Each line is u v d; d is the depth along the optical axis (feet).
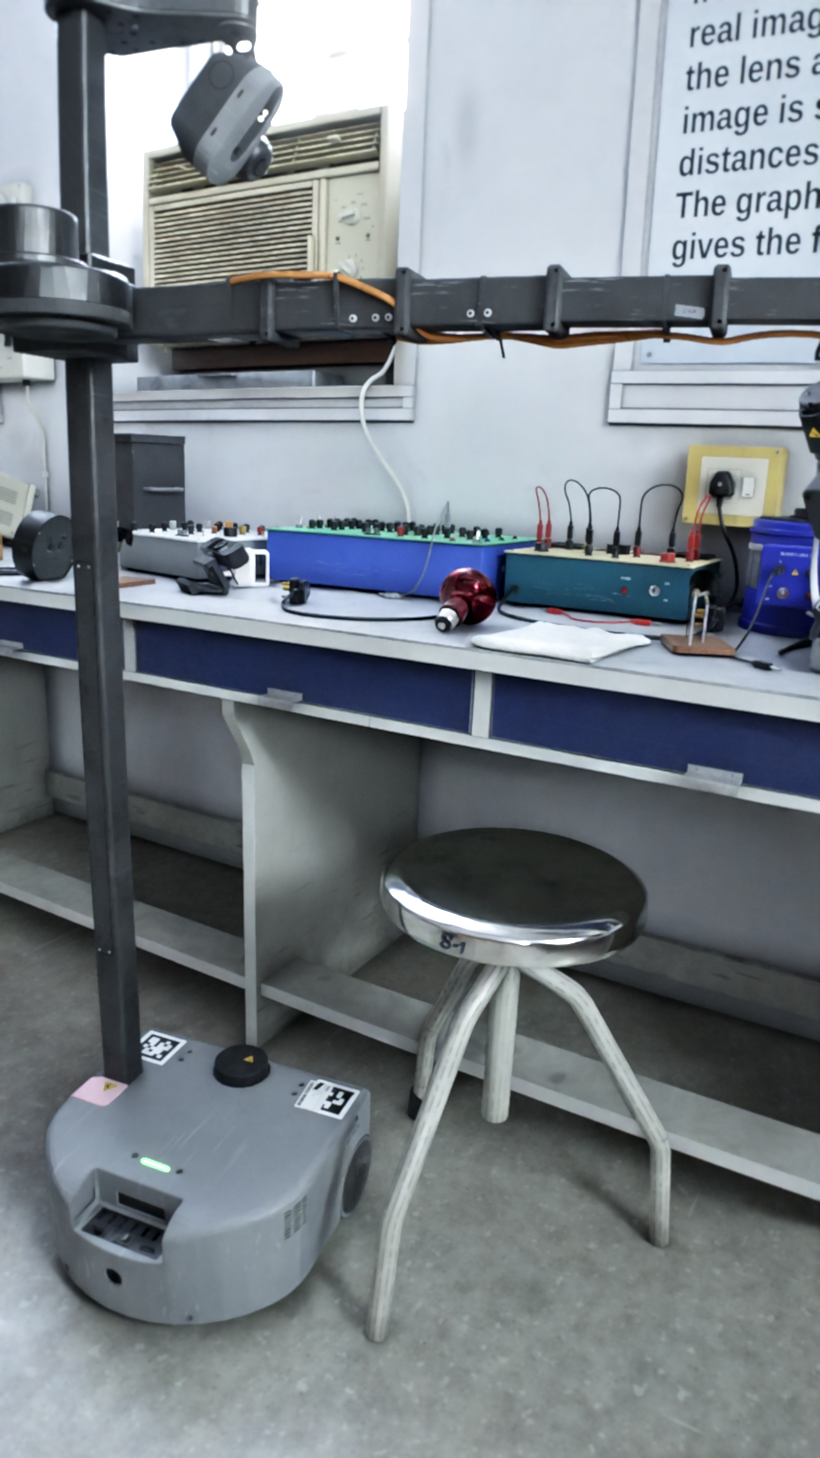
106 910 3.592
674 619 4.358
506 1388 3.081
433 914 3.074
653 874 5.482
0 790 7.612
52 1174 3.304
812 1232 3.795
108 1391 3.001
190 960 5.108
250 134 3.046
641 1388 3.090
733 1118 3.926
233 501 6.472
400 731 3.843
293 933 5.069
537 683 3.489
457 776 6.025
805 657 3.635
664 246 4.691
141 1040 4.100
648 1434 2.925
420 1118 3.231
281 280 2.640
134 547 5.576
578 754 3.479
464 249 5.245
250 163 3.101
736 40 4.306
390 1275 3.195
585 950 2.985
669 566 4.307
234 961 5.071
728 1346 3.256
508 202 5.059
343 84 6.633
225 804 7.132
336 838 5.302
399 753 5.797
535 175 4.952
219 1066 3.865
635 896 3.245
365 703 3.905
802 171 4.298
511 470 5.394
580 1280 3.540
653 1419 2.977
